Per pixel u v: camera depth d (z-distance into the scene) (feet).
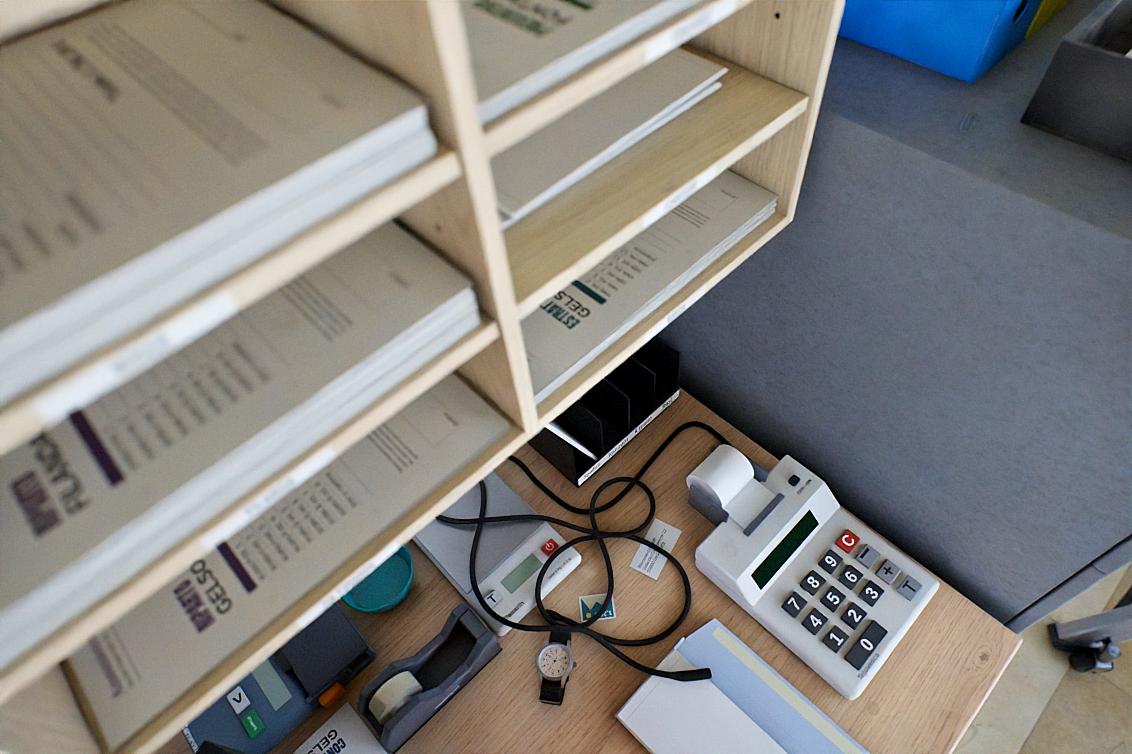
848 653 2.328
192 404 1.128
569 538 2.762
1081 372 1.741
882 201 1.872
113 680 1.327
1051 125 1.704
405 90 0.985
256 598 1.408
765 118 1.670
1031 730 4.731
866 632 2.365
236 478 1.112
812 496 2.610
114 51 1.108
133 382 1.164
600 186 1.550
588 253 1.422
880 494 2.658
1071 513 2.032
